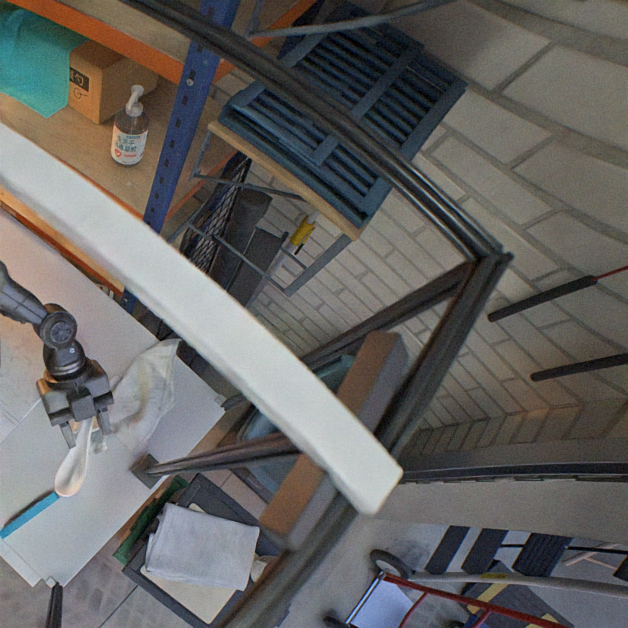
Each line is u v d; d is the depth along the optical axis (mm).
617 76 498
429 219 296
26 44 820
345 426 241
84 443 670
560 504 782
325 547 247
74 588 1675
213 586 1159
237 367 246
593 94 513
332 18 552
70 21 544
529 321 763
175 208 914
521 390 894
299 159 536
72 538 971
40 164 267
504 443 933
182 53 501
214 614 1153
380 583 1644
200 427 1000
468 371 1003
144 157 916
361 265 1057
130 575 1167
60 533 973
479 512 1034
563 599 1610
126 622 1654
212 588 1164
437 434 1256
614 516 718
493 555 1186
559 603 1608
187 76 510
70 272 1056
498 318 790
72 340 545
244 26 511
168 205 844
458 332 268
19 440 1002
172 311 251
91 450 982
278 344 248
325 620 1565
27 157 268
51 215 264
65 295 1048
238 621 242
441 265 848
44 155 268
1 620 1661
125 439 986
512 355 849
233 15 409
